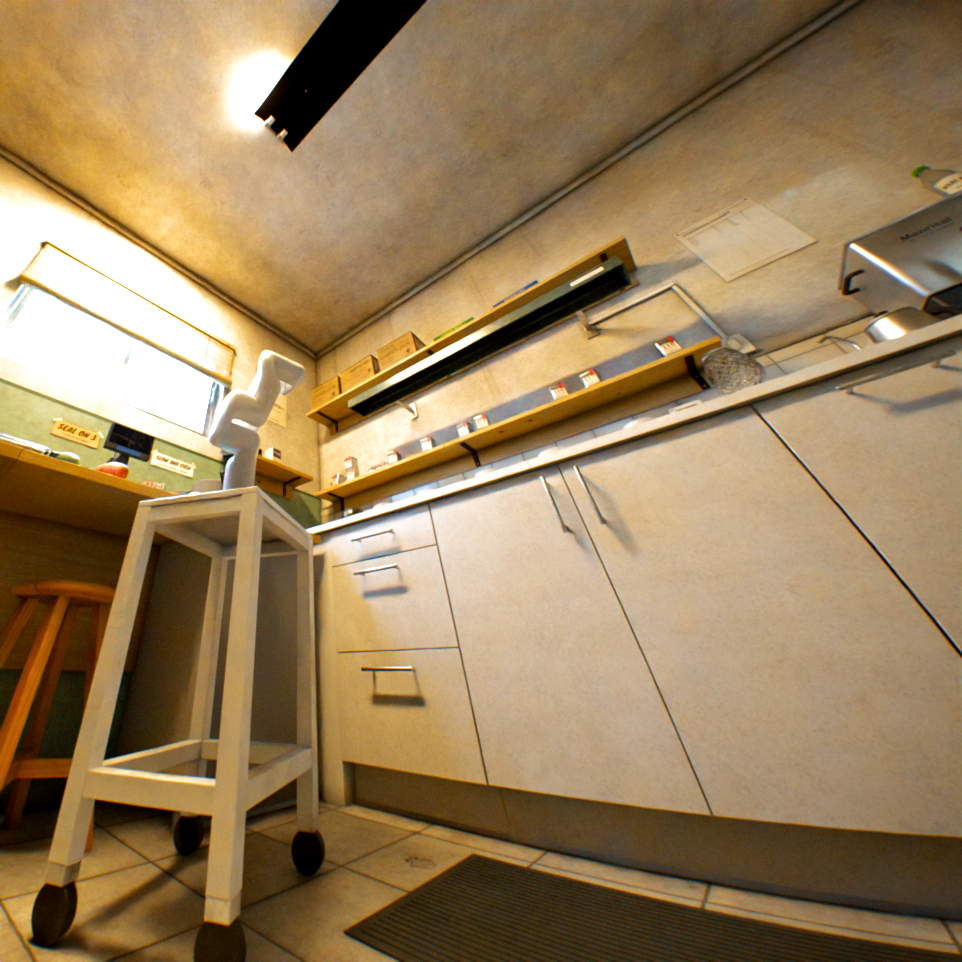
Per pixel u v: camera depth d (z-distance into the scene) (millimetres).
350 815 1064
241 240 2516
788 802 611
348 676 1308
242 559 783
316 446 2834
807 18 1583
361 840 902
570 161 2109
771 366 1261
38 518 1382
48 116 1929
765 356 1283
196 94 1864
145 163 2124
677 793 704
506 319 1685
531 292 1853
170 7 1604
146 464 1819
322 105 1858
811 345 1208
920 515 639
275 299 2918
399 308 2888
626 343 1641
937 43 1260
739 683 711
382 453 2383
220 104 1900
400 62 1763
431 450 1939
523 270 2210
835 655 644
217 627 1107
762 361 1283
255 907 636
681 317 1529
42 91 1841
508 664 999
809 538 726
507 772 901
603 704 837
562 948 514
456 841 887
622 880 688
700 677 751
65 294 1863
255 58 1751
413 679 1153
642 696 799
